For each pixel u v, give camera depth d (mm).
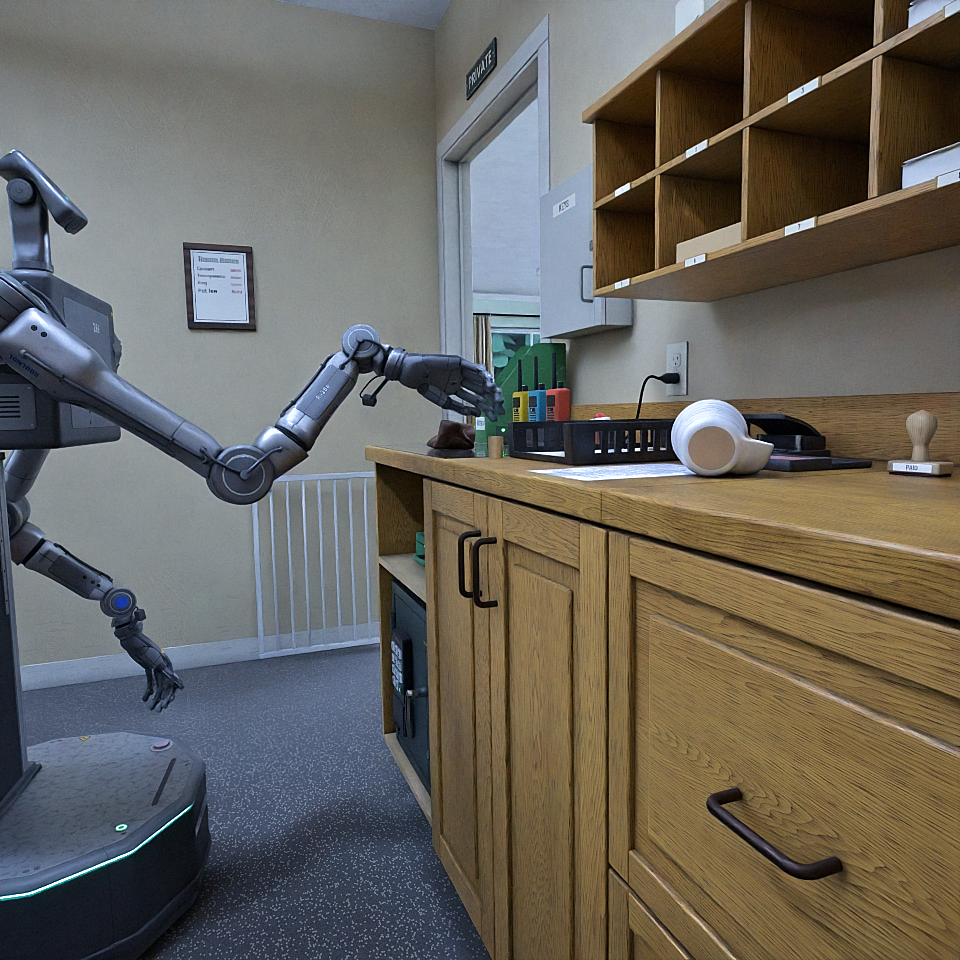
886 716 442
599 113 1258
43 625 2588
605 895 780
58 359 1044
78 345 1066
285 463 1228
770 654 536
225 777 1935
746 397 1335
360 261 2893
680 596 637
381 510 1866
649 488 740
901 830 432
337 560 2854
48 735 2212
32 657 2583
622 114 1264
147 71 2559
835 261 1035
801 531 489
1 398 1140
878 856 448
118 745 1584
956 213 786
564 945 887
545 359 1903
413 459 1419
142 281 2610
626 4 1635
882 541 433
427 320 3017
